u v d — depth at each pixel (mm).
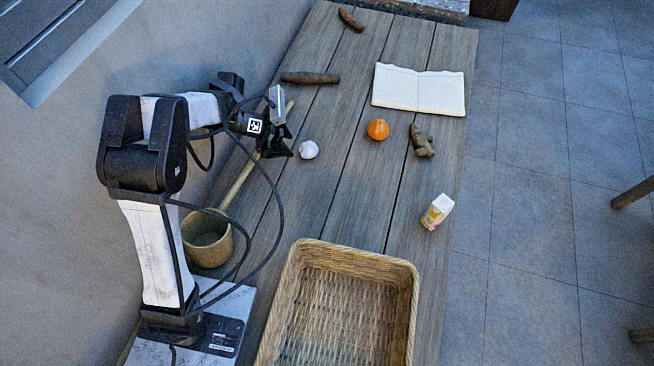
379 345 657
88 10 465
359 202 821
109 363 659
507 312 1474
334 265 699
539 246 1628
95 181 510
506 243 1634
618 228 1679
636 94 2147
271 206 814
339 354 647
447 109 950
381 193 834
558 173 1840
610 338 1425
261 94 657
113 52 481
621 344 1414
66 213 476
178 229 511
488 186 1795
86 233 520
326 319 678
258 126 741
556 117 2043
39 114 403
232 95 665
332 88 1015
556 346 1407
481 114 2050
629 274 1563
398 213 807
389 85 998
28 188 414
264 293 711
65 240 486
